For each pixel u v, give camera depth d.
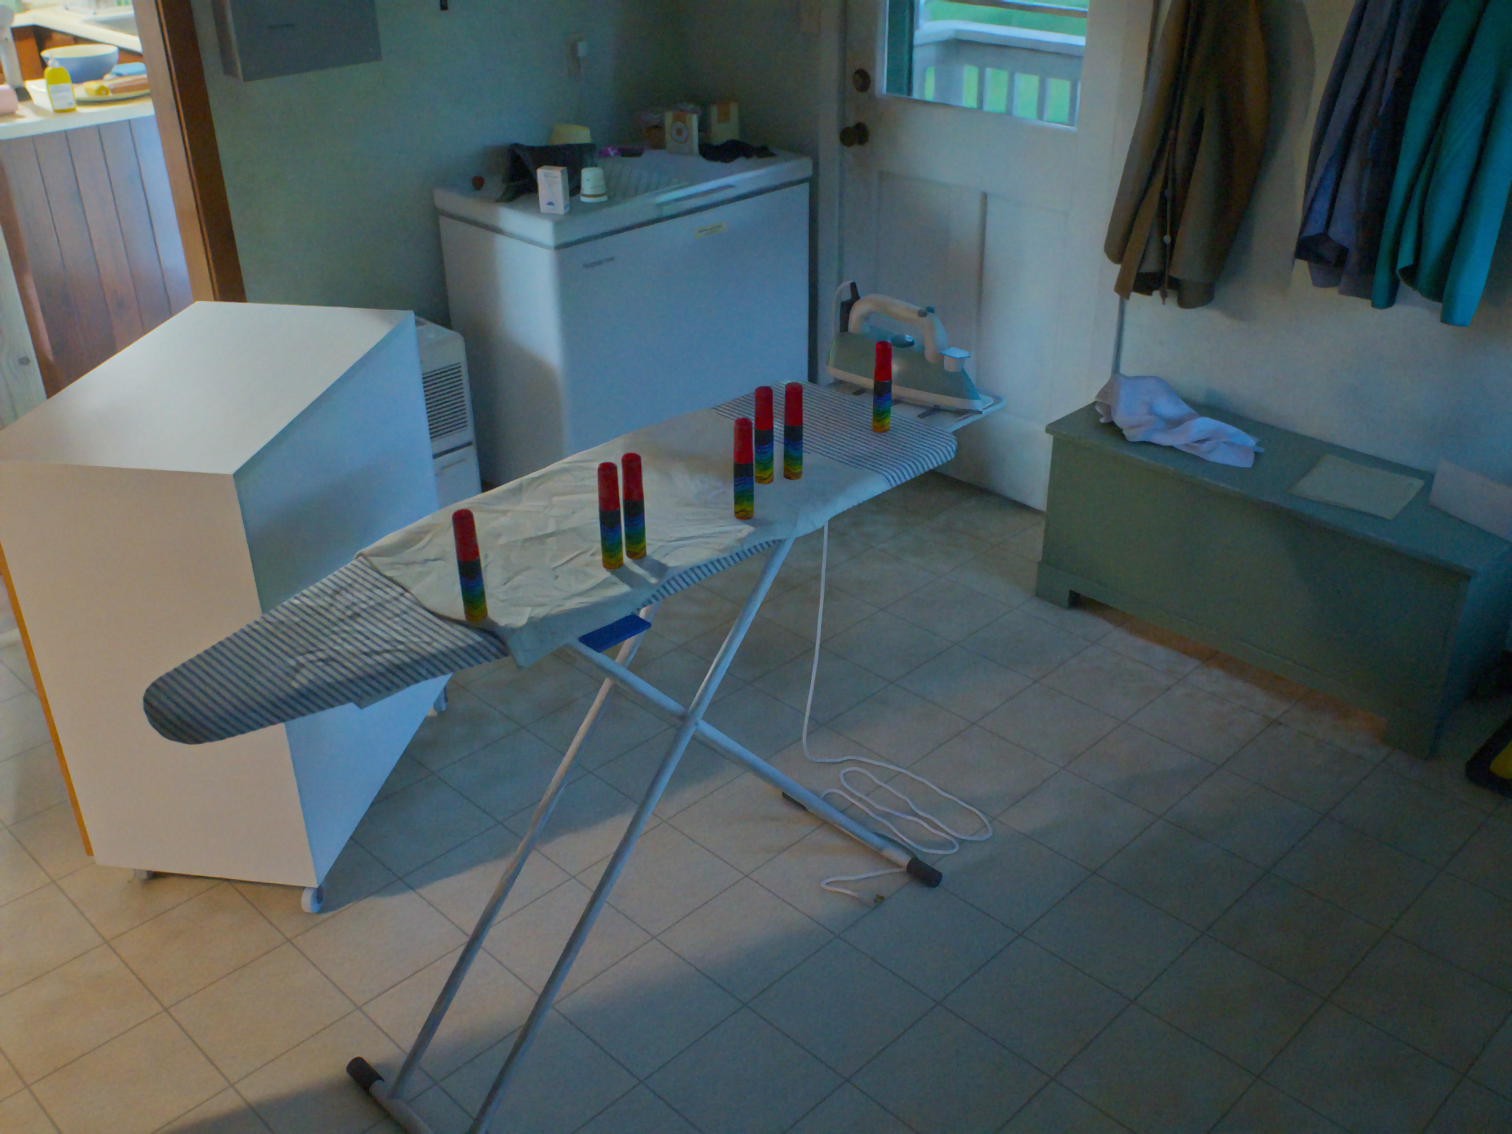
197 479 2.213
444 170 3.914
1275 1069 2.318
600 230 3.621
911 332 4.136
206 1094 2.296
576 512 2.050
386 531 2.788
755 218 3.996
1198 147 3.197
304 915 2.649
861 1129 2.225
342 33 3.475
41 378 4.605
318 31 3.427
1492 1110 2.244
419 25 3.719
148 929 2.622
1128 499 3.324
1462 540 2.883
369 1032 2.404
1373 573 2.958
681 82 4.391
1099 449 3.312
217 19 3.336
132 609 2.356
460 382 3.740
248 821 2.543
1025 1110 2.253
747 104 4.246
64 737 2.515
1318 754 3.043
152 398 2.464
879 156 3.971
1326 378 3.277
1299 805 2.897
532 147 3.718
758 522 2.013
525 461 3.969
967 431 4.096
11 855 2.803
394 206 3.844
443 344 3.670
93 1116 2.261
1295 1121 2.230
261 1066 2.344
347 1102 2.279
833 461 2.187
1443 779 2.965
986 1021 2.412
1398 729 3.036
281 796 2.502
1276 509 3.045
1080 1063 2.332
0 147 4.259
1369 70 2.852
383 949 2.572
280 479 2.350
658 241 3.773
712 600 3.623
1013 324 3.871
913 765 3.024
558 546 1.962
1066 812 2.885
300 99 3.561
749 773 3.006
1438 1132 2.209
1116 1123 2.230
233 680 1.686
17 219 4.360
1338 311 3.202
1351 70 2.849
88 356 4.647
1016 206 3.731
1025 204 3.710
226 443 2.298
